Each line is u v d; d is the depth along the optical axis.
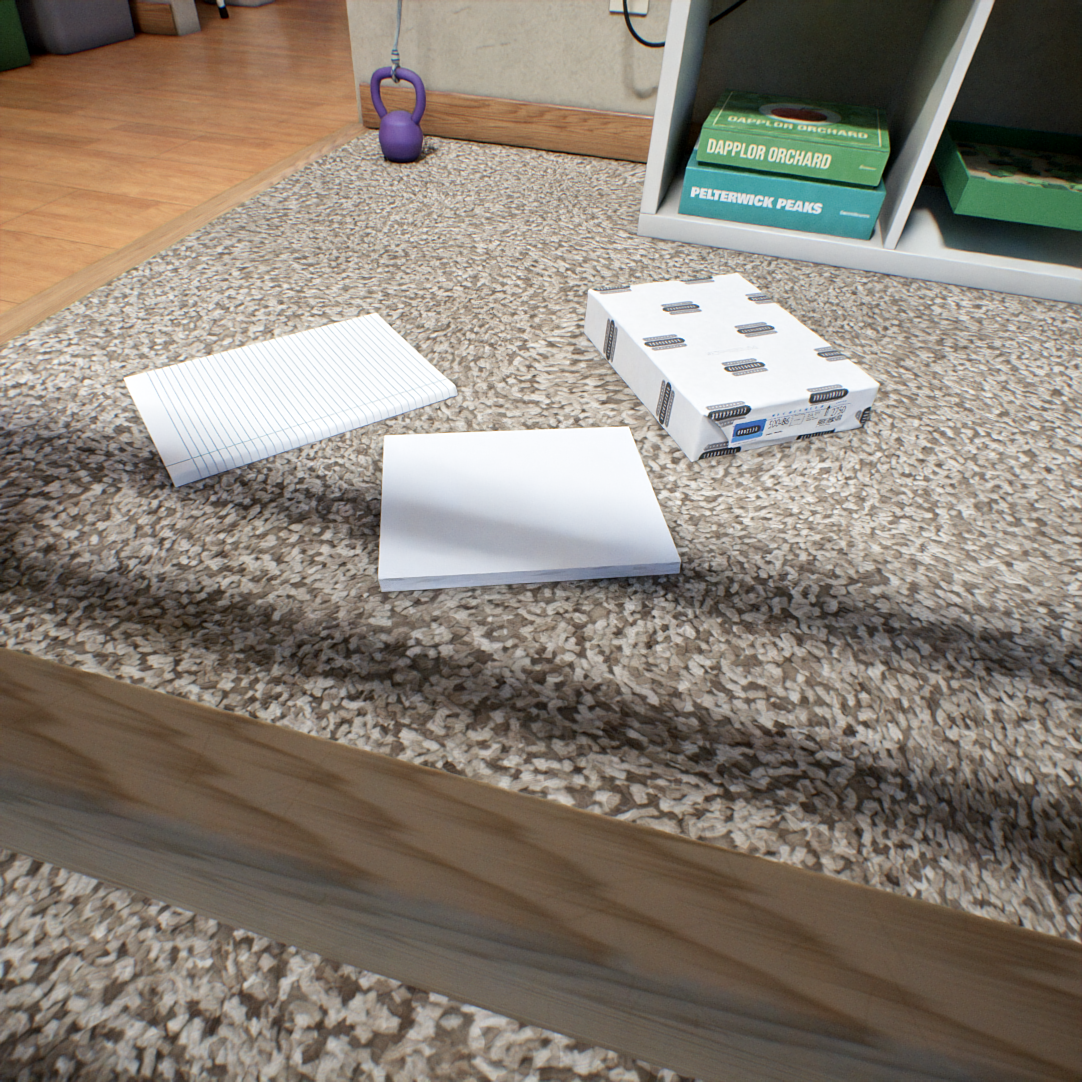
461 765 0.476
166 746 0.206
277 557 0.607
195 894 0.233
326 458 0.706
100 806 0.194
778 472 0.717
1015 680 0.543
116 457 0.696
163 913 0.403
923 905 0.182
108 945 0.390
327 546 0.619
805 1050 0.176
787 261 1.099
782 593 0.599
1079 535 0.665
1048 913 0.421
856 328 0.948
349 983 0.382
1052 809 0.468
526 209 1.218
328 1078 0.352
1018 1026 0.163
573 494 0.660
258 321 0.902
